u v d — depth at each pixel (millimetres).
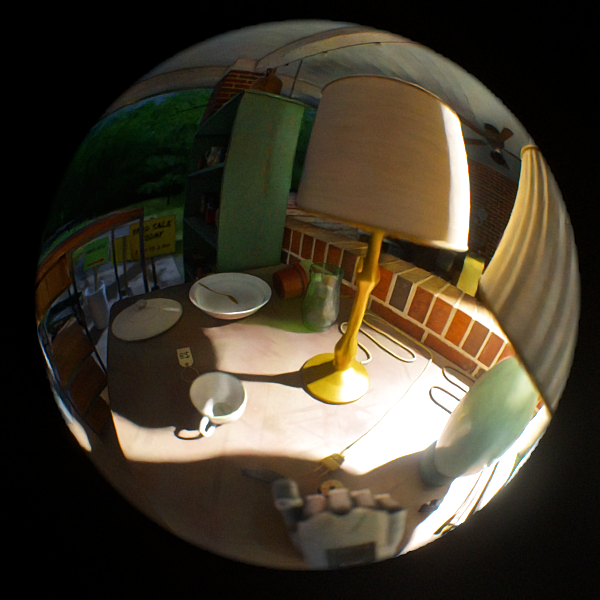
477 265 754
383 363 466
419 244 3374
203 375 295
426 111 115
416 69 500
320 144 192
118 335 346
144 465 133
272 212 853
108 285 1778
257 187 753
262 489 186
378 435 295
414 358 480
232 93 963
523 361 68
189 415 271
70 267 333
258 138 637
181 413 268
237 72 791
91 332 1031
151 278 2140
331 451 266
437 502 105
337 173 183
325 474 225
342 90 142
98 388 510
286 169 790
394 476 211
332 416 331
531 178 51
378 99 126
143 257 905
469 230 2511
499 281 125
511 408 96
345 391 365
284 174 797
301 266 632
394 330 593
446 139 129
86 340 507
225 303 573
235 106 609
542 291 61
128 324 380
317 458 252
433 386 393
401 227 173
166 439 209
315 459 250
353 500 104
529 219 76
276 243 940
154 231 1234
